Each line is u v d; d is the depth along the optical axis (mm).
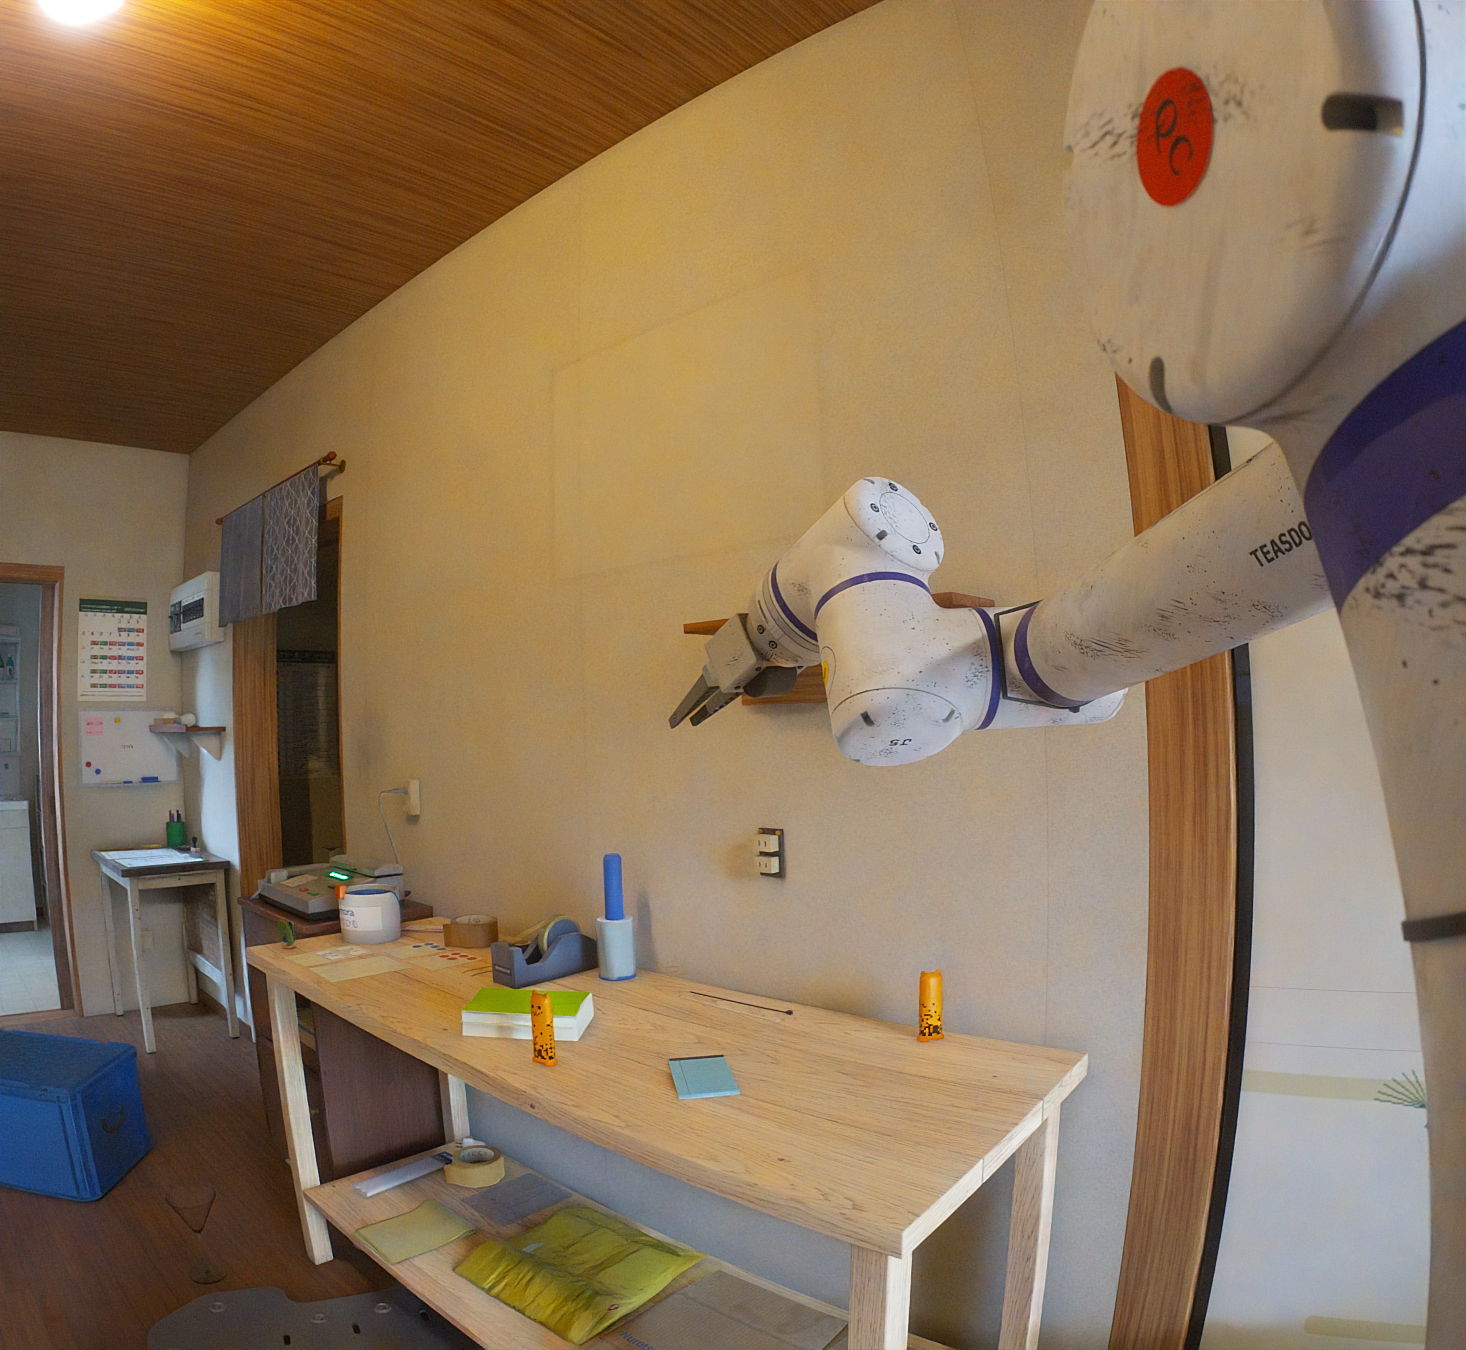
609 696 1721
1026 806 1170
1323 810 939
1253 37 119
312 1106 1892
